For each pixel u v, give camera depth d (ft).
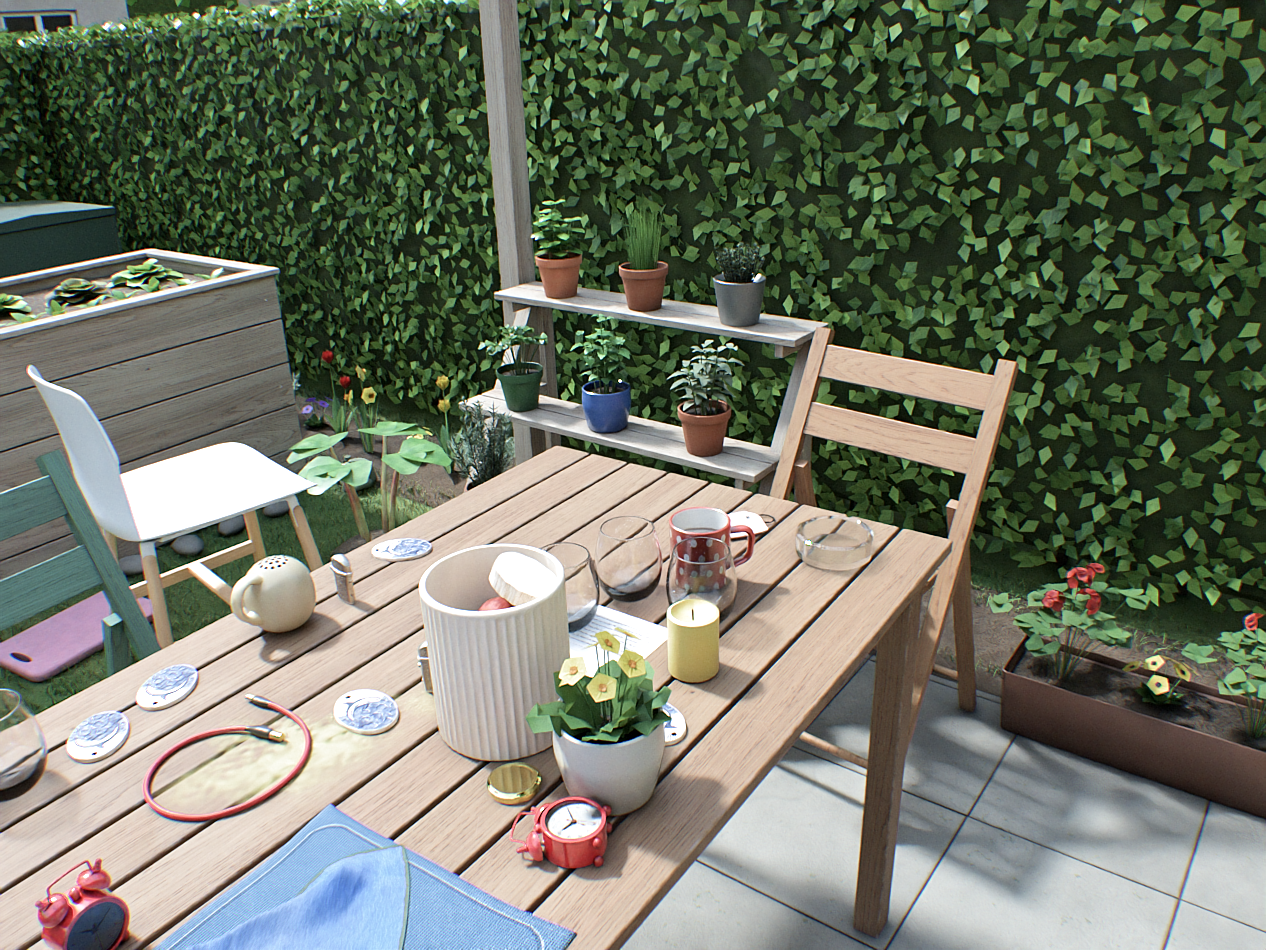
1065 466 8.411
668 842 3.038
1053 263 7.968
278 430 11.208
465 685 3.299
